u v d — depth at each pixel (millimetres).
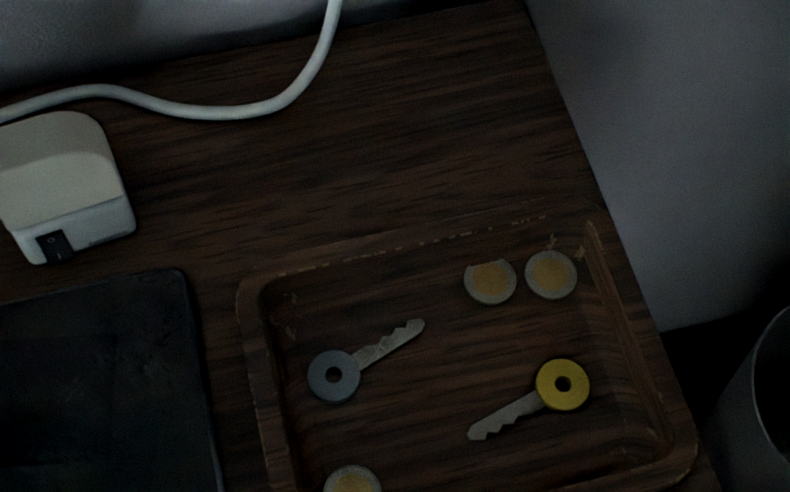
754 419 988
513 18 584
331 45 571
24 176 437
